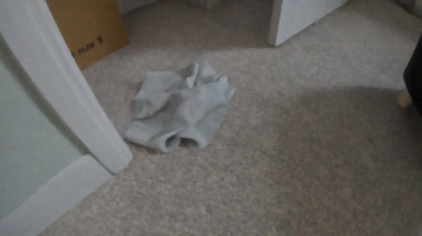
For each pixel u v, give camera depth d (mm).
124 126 479
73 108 256
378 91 537
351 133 445
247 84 558
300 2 607
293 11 608
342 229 314
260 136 451
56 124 261
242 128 466
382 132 442
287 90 541
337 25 815
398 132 439
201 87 470
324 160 406
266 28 769
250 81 566
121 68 631
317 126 462
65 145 290
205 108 465
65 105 243
